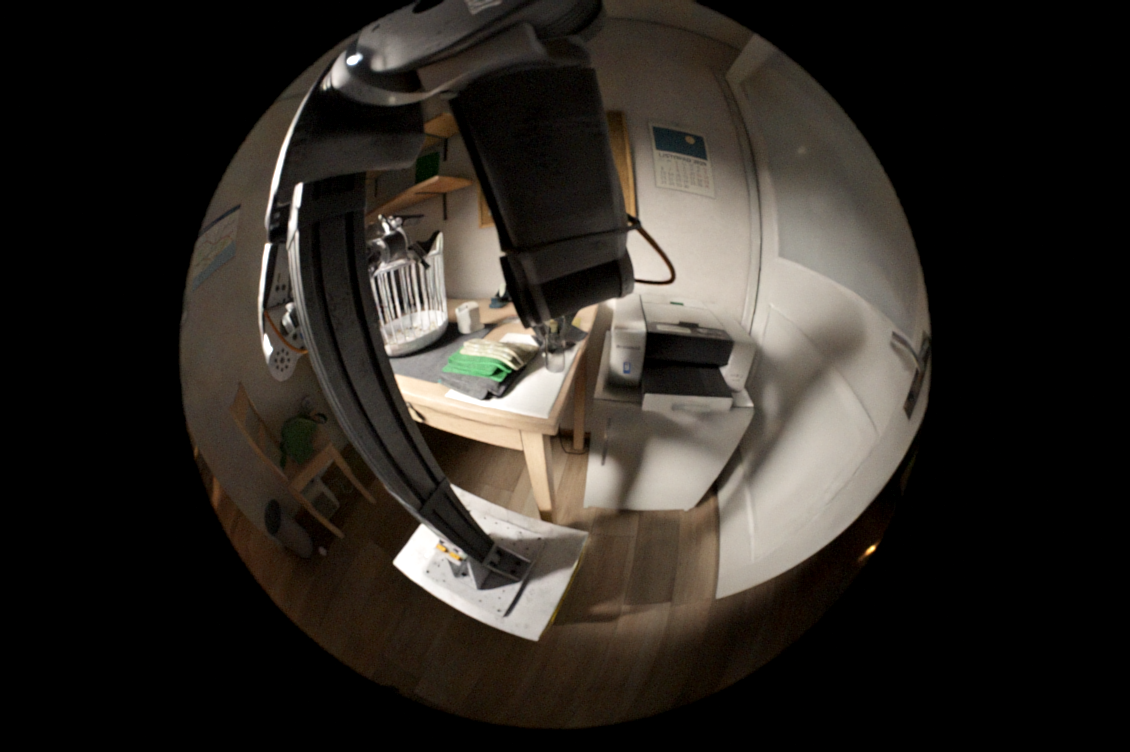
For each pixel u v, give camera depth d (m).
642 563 0.626
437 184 0.673
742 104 0.252
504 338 0.673
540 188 0.090
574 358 0.565
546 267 0.130
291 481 0.340
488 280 1.029
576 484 1.039
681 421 0.574
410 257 0.385
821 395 0.306
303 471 0.424
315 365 0.117
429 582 0.271
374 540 0.600
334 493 0.741
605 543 0.746
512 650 0.259
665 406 0.534
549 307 0.164
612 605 0.466
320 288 0.097
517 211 0.096
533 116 0.059
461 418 0.505
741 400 0.549
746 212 0.601
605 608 0.457
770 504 0.397
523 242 0.111
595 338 1.036
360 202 0.100
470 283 1.056
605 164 0.085
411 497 0.180
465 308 0.674
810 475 0.259
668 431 0.599
